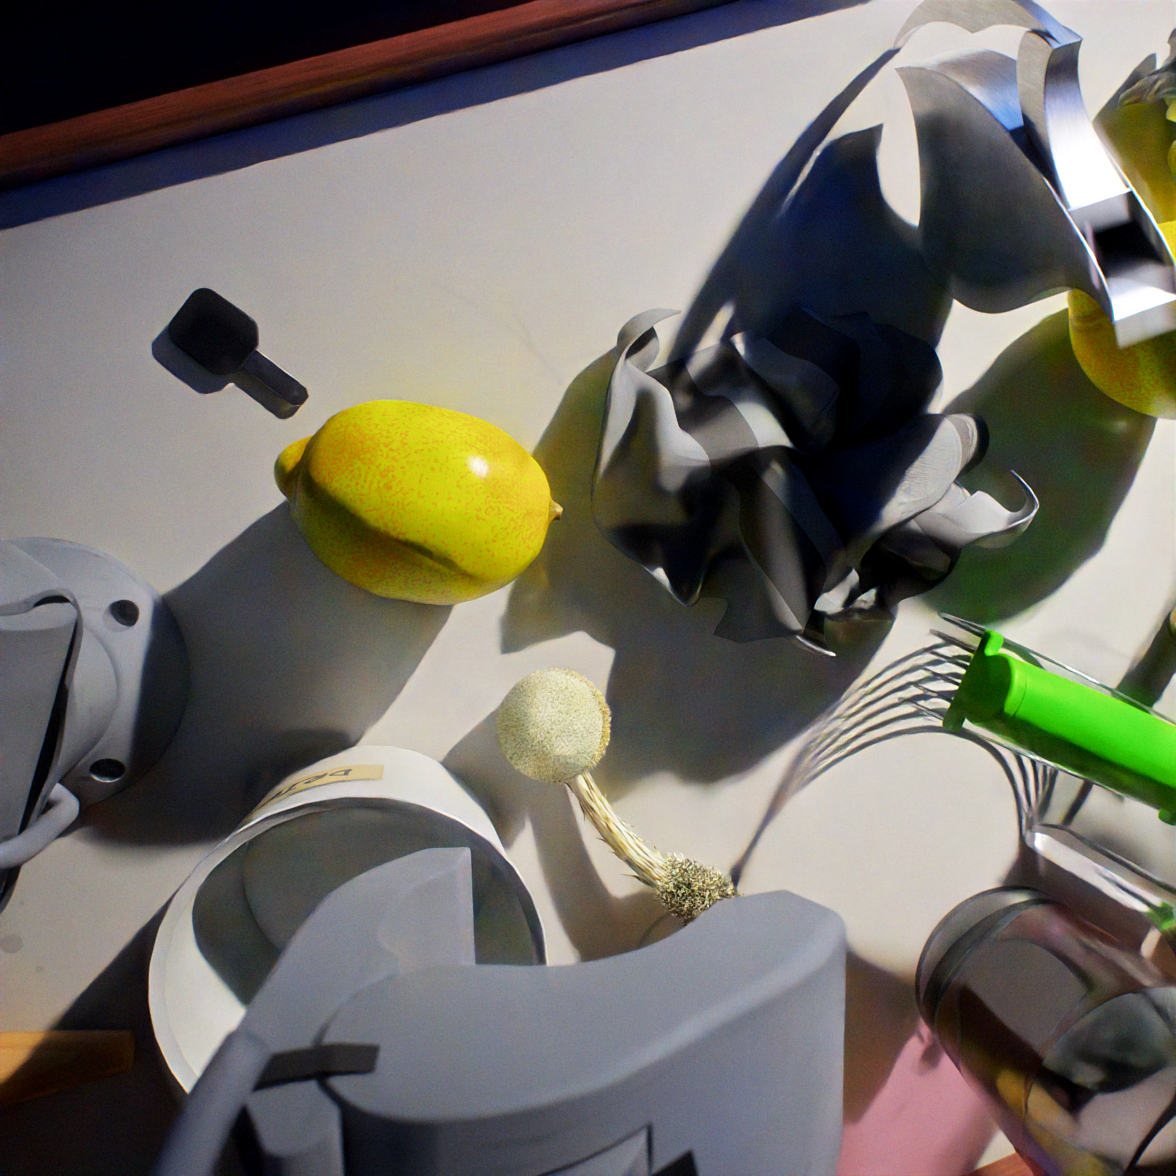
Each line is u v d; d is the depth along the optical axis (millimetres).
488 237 383
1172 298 319
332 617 395
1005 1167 489
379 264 377
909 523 389
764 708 435
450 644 406
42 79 1093
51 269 358
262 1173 137
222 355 368
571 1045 157
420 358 385
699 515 411
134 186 358
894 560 418
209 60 1118
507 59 375
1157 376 382
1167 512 454
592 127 383
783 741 439
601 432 386
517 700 383
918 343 413
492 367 391
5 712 265
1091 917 483
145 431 372
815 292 409
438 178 376
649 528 403
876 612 392
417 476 321
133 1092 412
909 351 414
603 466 387
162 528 379
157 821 396
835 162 402
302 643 395
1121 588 456
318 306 376
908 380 410
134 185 358
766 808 443
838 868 454
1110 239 339
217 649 389
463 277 383
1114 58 415
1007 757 460
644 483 371
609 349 398
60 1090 389
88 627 359
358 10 1137
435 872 229
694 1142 164
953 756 455
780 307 407
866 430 407
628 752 427
